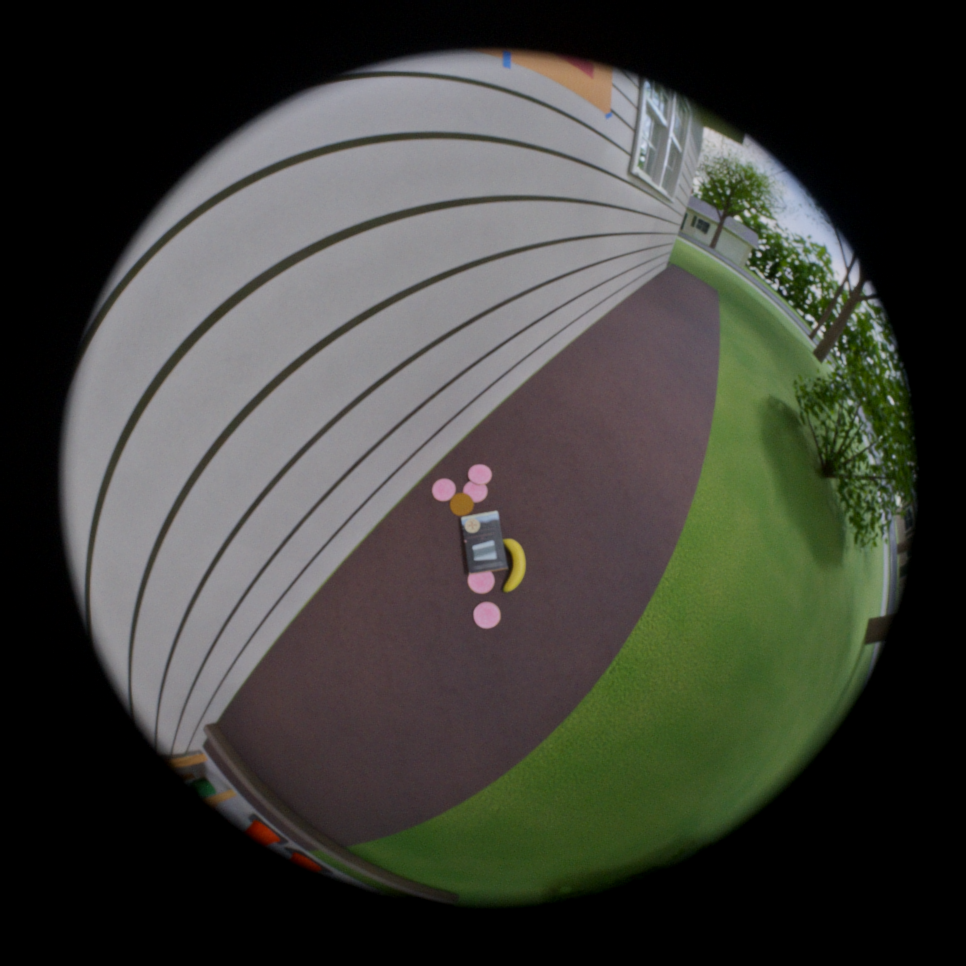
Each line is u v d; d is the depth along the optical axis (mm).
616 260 953
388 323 396
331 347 337
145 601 130
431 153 169
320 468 475
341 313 310
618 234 766
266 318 216
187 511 225
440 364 591
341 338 342
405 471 768
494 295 558
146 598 134
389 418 569
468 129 145
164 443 154
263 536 414
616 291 1274
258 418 294
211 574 305
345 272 264
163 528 180
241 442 285
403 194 216
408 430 658
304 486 460
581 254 696
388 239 270
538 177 316
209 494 261
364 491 653
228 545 332
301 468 429
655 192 649
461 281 450
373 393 481
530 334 840
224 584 346
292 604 616
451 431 849
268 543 435
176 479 191
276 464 371
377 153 127
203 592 290
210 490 261
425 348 515
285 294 216
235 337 192
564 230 533
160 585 175
